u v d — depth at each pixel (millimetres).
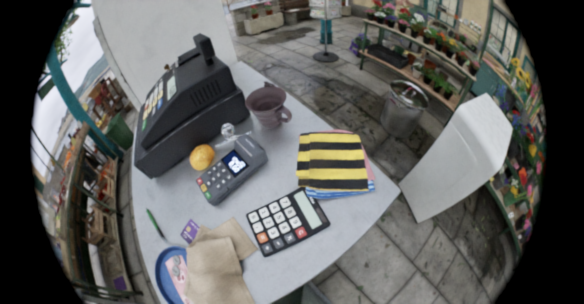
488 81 1275
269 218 309
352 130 1558
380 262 852
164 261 254
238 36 3956
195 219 329
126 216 1150
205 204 351
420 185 871
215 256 255
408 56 1733
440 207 686
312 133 429
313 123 465
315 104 1820
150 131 324
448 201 618
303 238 282
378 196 324
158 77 567
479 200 837
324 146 401
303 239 281
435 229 873
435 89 1389
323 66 2330
